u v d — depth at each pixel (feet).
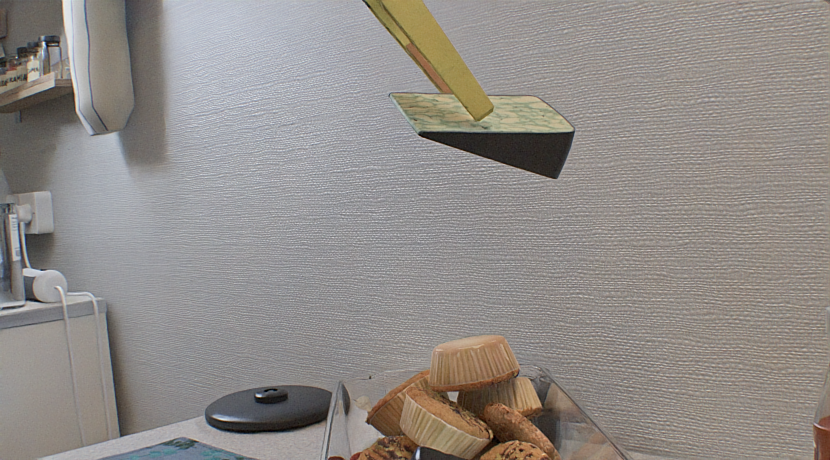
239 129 3.853
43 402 4.552
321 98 3.453
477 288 2.995
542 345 2.828
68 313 4.668
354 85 3.316
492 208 2.917
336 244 3.473
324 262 3.534
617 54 2.532
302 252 3.625
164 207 4.365
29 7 5.414
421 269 3.168
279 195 3.696
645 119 2.492
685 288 2.456
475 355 2.143
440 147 3.048
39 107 5.389
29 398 4.490
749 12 2.234
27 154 5.590
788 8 2.156
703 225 2.399
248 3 3.731
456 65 1.626
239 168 3.879
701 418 2.452
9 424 4.396
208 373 4.230
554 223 2.751
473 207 2.973
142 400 4.752
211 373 4.211
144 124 4.436
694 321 2.445
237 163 3.886
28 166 5.594
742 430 2.364
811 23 2.118
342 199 3.423
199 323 4.238
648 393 2.570
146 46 4.363
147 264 4.544
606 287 2.641
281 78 3.616
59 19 5.088
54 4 5.129
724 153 2.333
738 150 2.303
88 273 5.069
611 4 2.526
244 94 3.804
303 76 3.517
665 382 2.526
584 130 2.640
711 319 2.407
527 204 2.816
